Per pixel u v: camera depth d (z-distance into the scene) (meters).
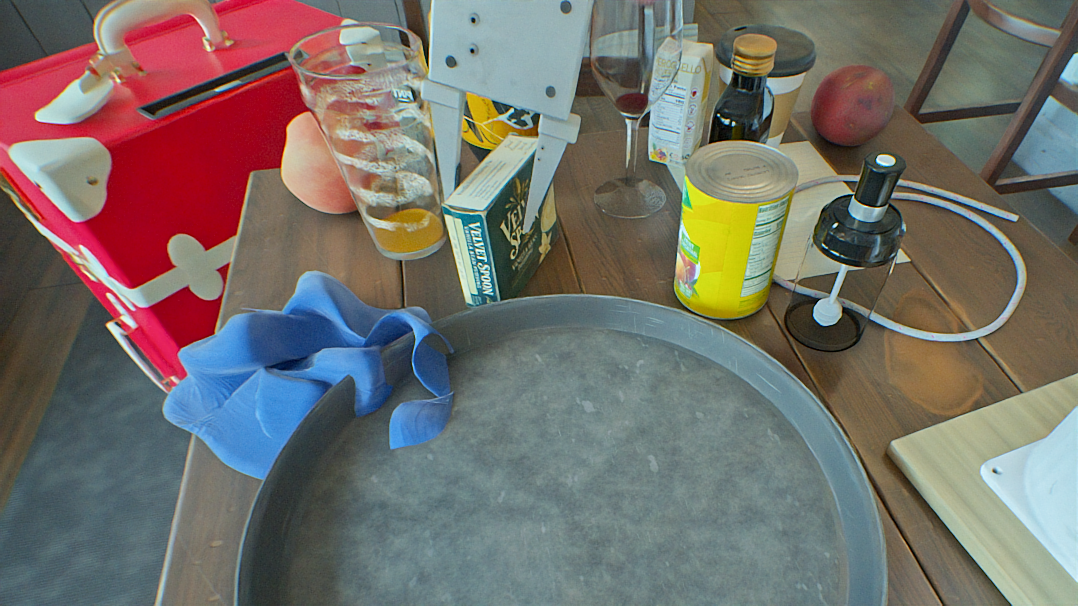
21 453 1.294
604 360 0.437
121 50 0.694
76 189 0.626
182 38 0.788
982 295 0.493
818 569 0.342
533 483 0.373
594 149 0.625
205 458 0.388
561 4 0.327
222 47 0.773
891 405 0.421
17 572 1.129
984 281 0.503
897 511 0.370
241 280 0.494
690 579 0.337
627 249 0.524
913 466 0.375
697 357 0.440
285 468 0.358
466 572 0.337
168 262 0.733
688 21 2.392
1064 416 0.400
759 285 0.453
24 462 1.277
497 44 0.343
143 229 0.694
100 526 1.188
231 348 0.397
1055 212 1.882
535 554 0.345
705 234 0.419
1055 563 0.336
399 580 0.334
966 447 0.384
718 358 0.436
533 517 0.359
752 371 0.422
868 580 0.323
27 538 1.171
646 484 0.374
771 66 0.454
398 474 0.376
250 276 0.497
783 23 2.776
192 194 0.718
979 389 0.430
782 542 0.351
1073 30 1.276
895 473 0.387
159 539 1.173
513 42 0.342
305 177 0.500
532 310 0.448
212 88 0.717
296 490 0.362
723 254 0.424
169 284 0.743
